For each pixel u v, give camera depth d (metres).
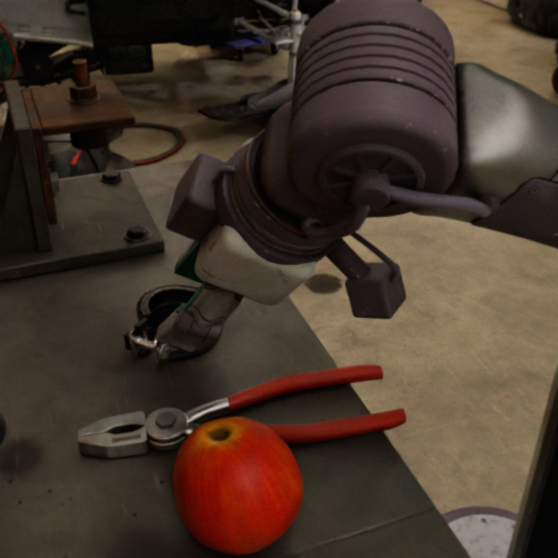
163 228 0.680
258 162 0.349
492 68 3.852
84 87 0.618
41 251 0.619
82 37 2.979
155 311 0.546
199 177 0.376
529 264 2.245
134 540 0.396
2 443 0.454
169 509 0.414
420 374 1.814
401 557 0.389
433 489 1.514
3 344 0.536
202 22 2.961
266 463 0.364
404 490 0.427
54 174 0.617
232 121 2.907
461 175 0.304
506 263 2.248
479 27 4.529
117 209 0.685
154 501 0.418
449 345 1.911
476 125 0.306
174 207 0.389
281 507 0.365
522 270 2.216
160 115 3.250
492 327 1.977
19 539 0.396
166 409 0.465
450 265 2.236
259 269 0.375
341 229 0.317
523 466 1.568
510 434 1.647
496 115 0.309
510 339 1.934
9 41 2.570
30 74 3.172
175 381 0.504
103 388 0.497
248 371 0.513
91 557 0.387
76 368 0.514
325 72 0.292
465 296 2.098
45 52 3.416
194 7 2.908
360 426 0.456
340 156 0.286
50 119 0.592
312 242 0.358
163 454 0.448
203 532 0.365
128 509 0.414
